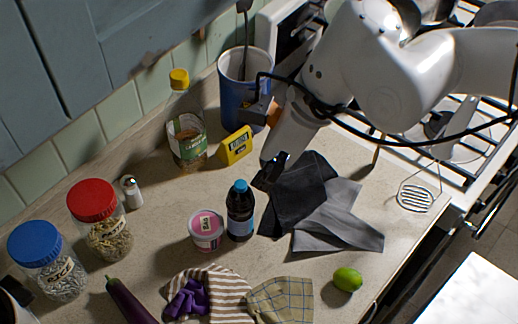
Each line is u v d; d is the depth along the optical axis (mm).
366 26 454
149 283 899
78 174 920
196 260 922
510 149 1088
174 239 947
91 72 419
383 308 1549
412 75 446
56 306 878
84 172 926
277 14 1009
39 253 743
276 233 946
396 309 1838
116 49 427
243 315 853
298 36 1131
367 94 477
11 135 392
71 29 377
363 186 1006
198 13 485
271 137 622
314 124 578
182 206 988
